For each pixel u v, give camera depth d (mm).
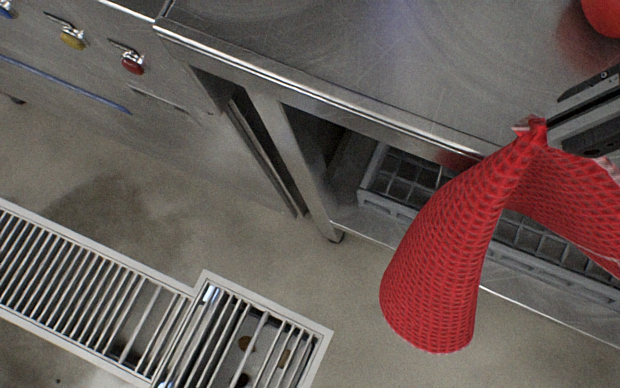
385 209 1049
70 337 1329
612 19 380
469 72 418
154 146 1103
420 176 1088
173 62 530
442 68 421
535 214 431
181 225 1368
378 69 427
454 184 378
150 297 1454
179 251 1352
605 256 385
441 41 427
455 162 421
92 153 1445
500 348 1214
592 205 332
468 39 425
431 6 435
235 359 1557
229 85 623
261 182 953
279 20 448
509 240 1038
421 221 442
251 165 862
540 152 297
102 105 951
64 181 1433
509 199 429
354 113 422
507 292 1015
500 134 403
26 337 1340
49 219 1411
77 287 1484
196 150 948
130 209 1394
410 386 1214
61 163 1447
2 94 1463
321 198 926
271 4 452
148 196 1398
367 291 1276
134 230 1379
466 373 1208
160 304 1447
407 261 470
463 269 401
